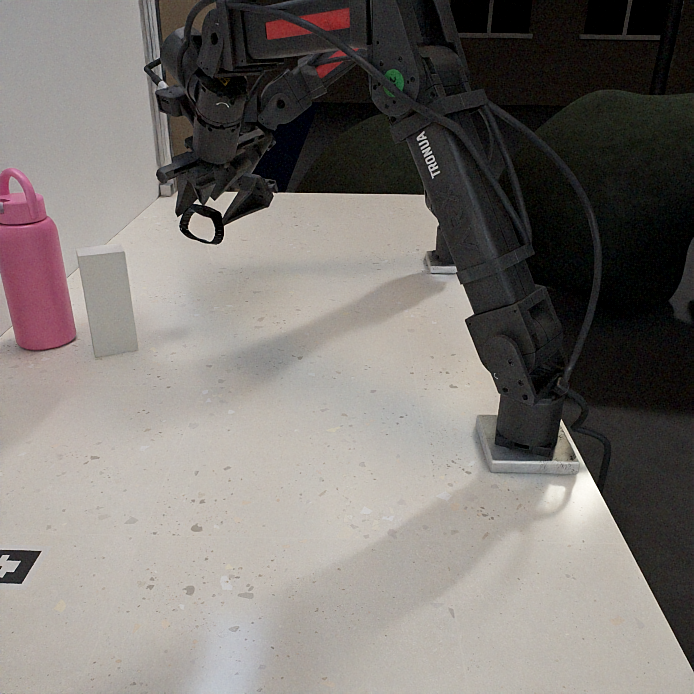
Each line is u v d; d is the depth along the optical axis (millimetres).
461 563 533
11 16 921
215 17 720
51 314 852
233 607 490
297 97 1011
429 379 810
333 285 1098
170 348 878
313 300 1037
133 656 451
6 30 908
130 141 1421
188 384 792
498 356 612
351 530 566
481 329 626
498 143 618
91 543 549
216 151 835
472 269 615
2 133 902
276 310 999
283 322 959
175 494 607
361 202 1614
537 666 448
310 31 622
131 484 619
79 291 1060
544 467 637
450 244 624
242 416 729
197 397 764
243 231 1377
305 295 1056
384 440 690
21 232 799
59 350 869
